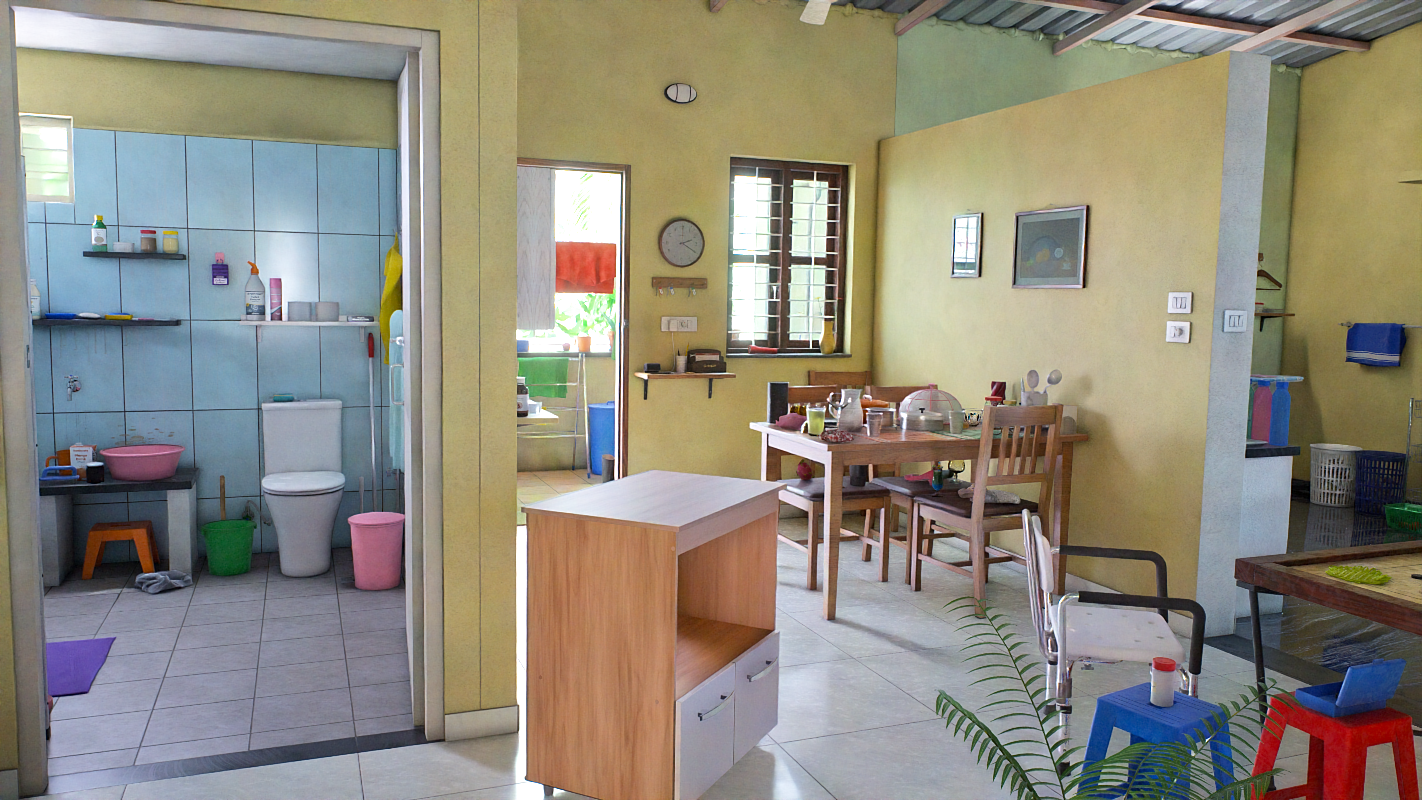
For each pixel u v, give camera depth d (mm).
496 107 3054
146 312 5104
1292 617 4599
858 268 6535
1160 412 4414
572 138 5800
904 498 5059
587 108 5816
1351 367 7411
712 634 3133
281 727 3249
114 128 4990
